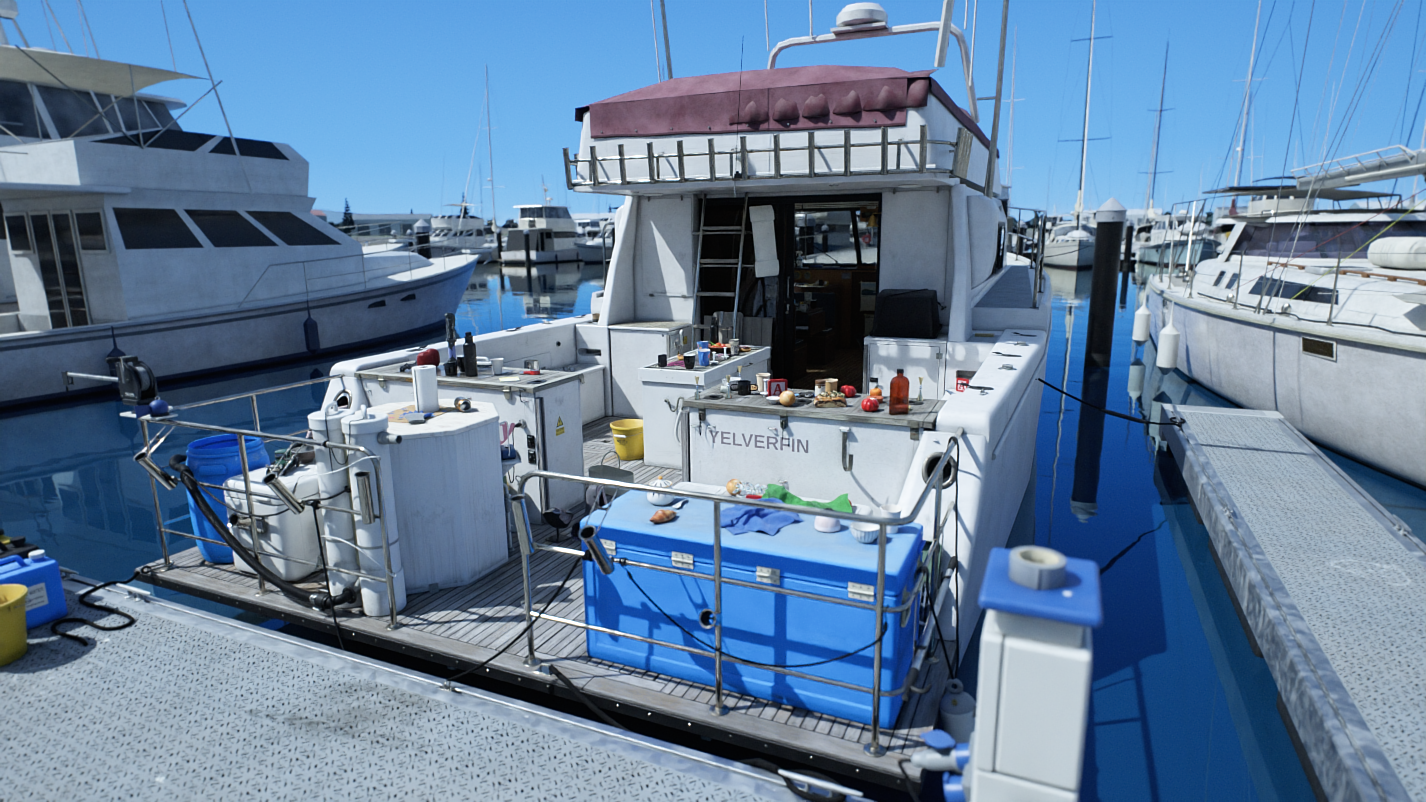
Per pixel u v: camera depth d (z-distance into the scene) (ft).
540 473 9.403
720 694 8.970
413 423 12.126
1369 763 8.041
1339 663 9.885
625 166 19.381
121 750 8.456
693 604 9.392
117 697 9.435
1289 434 20.799
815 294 33.323
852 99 17.250
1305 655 10.211
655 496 10.236
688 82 19.254
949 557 10.852
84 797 7.750
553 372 15.829
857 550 8.799
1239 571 13.086
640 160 19.716
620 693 9.406
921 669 9.851
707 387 17.839
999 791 5.264
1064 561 5.165
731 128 18.580
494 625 11.077
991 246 20.088
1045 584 5.094
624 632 9.409
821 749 8.350
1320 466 18.000
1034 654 4.985
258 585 12.432
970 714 8.803
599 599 9.968
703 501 10.460
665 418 18.179
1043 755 5.091
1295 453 19.052
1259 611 11.695
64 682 9.767
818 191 21.771
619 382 23.390
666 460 18.393
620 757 8.257
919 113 16.849
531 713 9.122
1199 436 20.696
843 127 17.503
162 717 9.031
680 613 9.496
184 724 8.897
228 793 7.784
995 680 5.124
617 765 8.133
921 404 12.532
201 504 12.115
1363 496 16.114
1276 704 11.083
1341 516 14.887
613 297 23.292
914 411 12.074
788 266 22.705
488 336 20.514
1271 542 13.696
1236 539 13.844
